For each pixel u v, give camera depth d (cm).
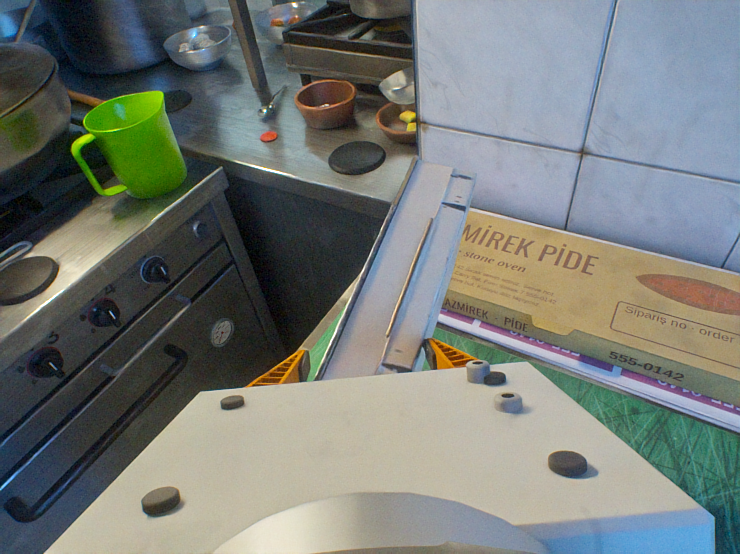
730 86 47.4
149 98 86.6
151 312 92.4
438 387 13.1
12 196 85.8
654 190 57.8
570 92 55.4
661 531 6.9
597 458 8.7
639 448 43.6
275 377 20.8
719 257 59.1
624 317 51.0
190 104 112.1
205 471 9.6
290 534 6.1
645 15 47.1
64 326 79.4
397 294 27.6
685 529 6.9
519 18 53.0
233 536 7.4
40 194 102.9
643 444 43.8
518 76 57.2
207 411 12.9
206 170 92.3
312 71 105.9
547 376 49.5
